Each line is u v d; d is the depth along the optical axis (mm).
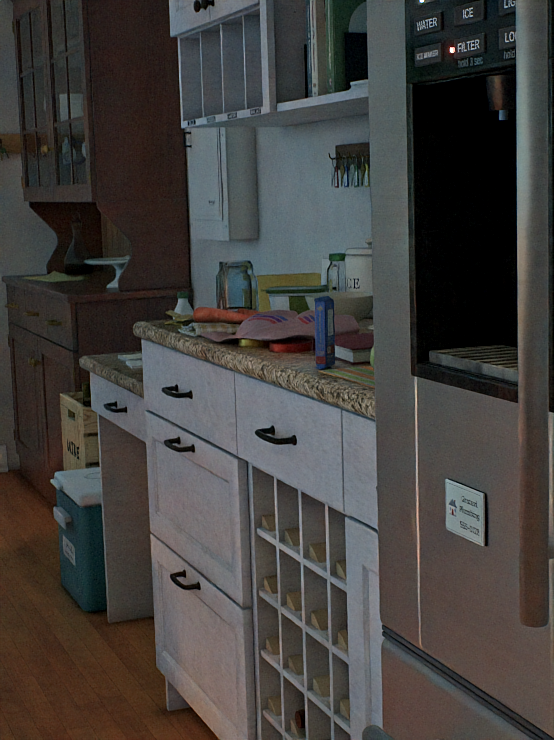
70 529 3885
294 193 3703
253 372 2252
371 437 1864
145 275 4583
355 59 2769
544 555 1019
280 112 3006
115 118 4479
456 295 1308
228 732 2593
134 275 4569
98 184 4484
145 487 3704
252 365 2257
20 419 5569
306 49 2957
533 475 1009
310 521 2213
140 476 3695
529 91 969
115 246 5520
